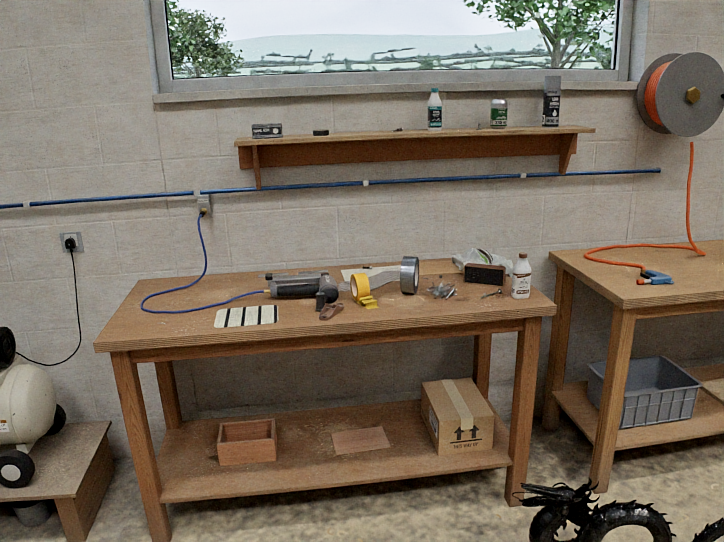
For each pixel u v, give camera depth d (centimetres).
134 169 210.7
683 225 250.3
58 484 196.4
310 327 174.3
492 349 257.5
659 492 217.7
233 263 228.0
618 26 230.8
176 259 224.3
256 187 214.0
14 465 190.6
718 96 214.4
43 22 189.5
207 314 185.3
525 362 193.8
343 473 206.0
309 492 227.6
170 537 202.4
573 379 269.3
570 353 264.1
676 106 213.4
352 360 249.6
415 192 228.6
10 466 190.0
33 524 207.7
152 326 177.0
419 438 225.2
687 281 200.9
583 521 163.7
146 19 196.5
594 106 226.6
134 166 210.4
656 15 217.5
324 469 208.5
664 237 250.9
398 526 208.1
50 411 204.8
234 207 220.7
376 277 213.9
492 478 232.0
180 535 205.4
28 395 193.9
